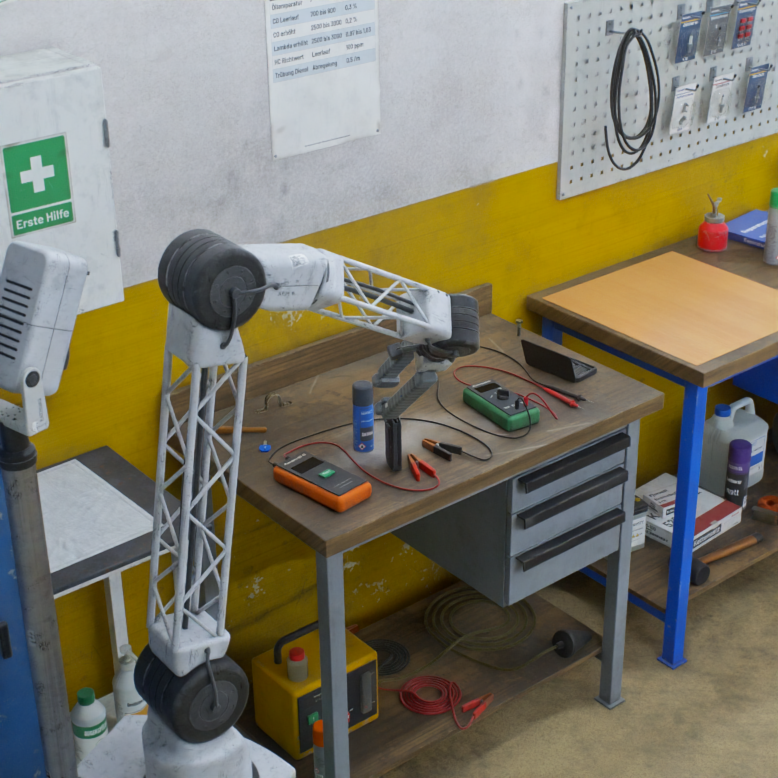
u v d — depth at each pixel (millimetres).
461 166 3562
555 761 3559
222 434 3209
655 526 4110
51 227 2695
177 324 2210
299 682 3269
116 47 2872
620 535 3510
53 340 2182
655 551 4077
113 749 2658
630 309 3768
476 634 3750
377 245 3478
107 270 2802
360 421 3091
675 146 4023
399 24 3294
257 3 3040
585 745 3608
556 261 3897
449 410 3293
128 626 3394
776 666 3873
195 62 2995
